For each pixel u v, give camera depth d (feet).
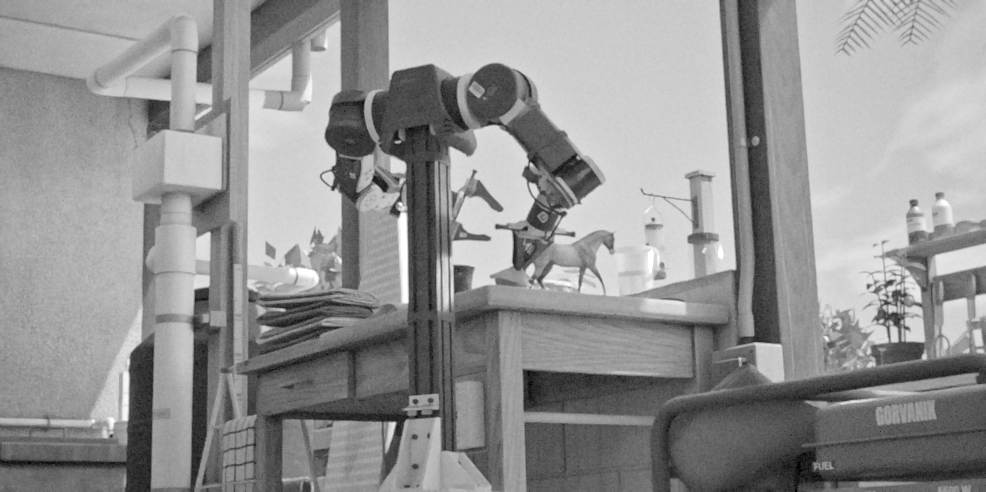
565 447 11.315
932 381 13.173
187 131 14.424
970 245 14.888
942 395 6.275
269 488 11.556
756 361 9.321
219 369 14.036
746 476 7.409
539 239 9.005
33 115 19.335
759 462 7.321
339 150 8.872
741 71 9.995
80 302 19.213
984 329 13.144
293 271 15.419
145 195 14.241
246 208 14.517
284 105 18.160
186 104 14.403
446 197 8.522
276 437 11.673
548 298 9.028
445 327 8.318
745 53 10.036
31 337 18.758
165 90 17.288
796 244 9.745
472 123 8.415
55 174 19.349
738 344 9.816
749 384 7.106
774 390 6.868
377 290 13.737
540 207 8.841
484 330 9.120
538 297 8.987
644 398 10.555
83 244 19.389
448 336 8.338
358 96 8.752
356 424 13.406
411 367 8.271
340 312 10.957
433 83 8.447
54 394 18.790
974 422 6.109
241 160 14.588
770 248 9.652
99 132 19.799
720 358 9.599
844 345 51.685
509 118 8.248
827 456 6.781
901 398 6.475
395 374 10.010
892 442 6.466
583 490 11.056
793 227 9.760
